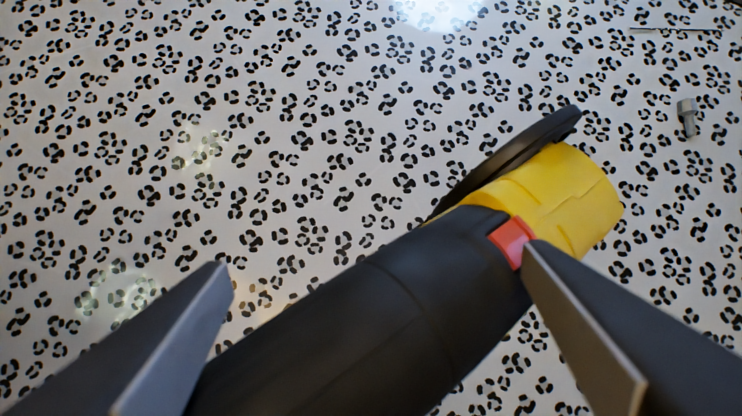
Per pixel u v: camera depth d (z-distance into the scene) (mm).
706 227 526
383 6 600
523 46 588
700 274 510
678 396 51
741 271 512
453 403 466
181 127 545
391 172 535
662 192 536
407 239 105
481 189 121
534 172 134
